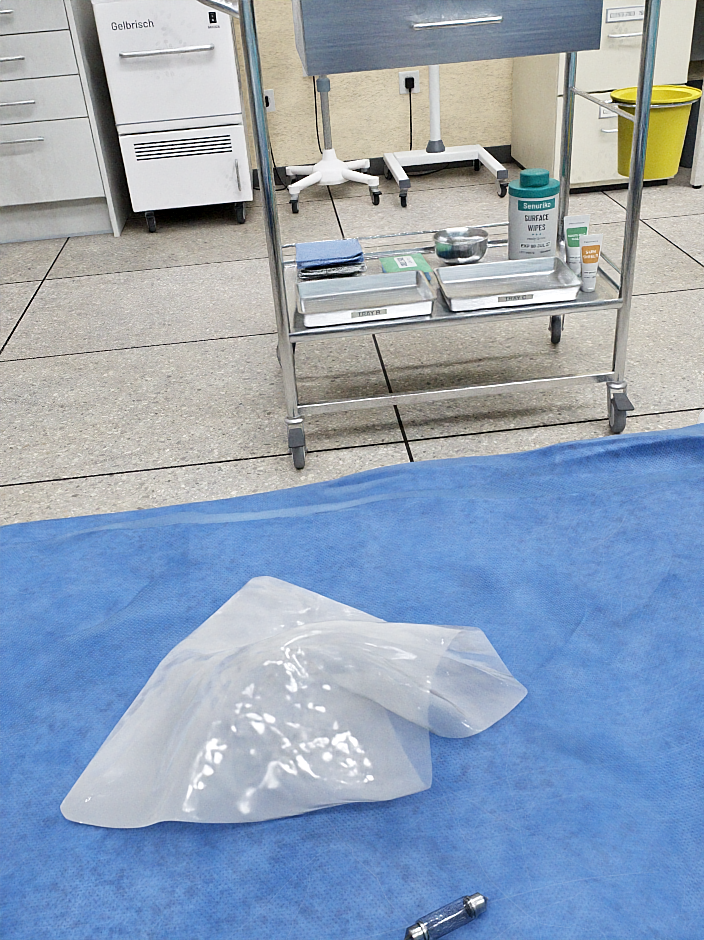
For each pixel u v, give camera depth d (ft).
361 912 1.051
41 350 7.945
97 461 6.163
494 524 1.680
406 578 1.570
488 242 6.759
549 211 6.188
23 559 1.697
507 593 1.529
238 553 1.655
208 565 1.634
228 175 10.513
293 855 1.112
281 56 11.655
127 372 7.404
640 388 6.505
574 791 1.180
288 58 11.675
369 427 6.297
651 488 1.729
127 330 8.207
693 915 1.056
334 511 1.732
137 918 1.068
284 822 1.153
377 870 1.089
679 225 9.664
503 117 12.319
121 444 6.347
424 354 7.284
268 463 5.972
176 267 9.677
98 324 8.390
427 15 4.638
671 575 1.542
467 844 1.114
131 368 7.467
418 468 1.827
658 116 5.502
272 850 1.122
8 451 6.379
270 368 7.267
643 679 1.379
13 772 1.269
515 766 1.206
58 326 8.420
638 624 1.472
